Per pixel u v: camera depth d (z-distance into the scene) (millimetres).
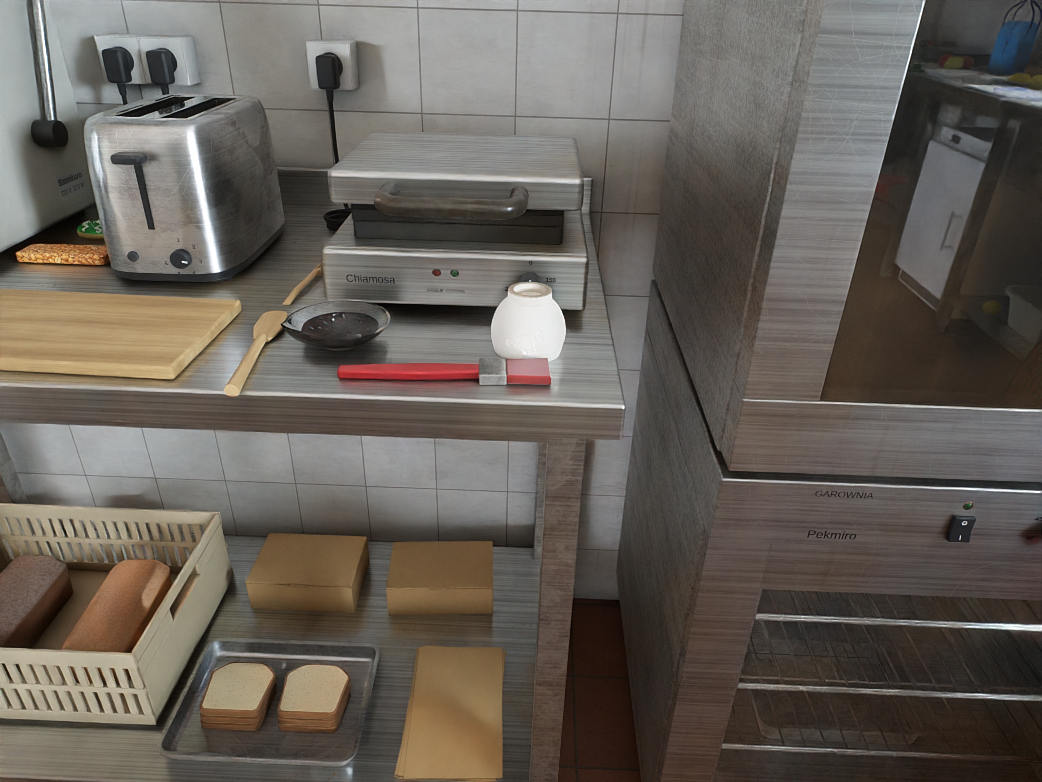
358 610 1407
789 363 677
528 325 735
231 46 1134
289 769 1125
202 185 862
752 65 699
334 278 828
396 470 1527
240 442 1504
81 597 1403
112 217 873
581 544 1611
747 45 718
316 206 1234
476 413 693
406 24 1111
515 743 1172
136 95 1174
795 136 580
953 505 764
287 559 1423
